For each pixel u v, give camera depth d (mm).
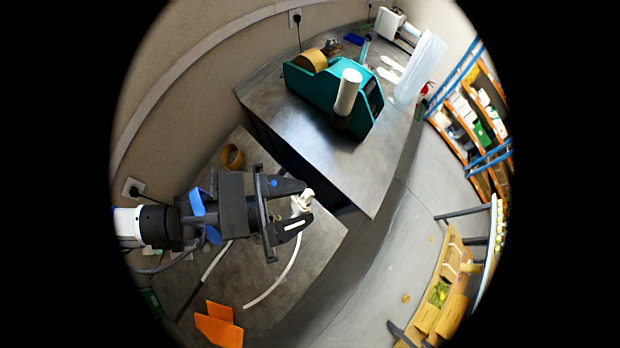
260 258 363
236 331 259
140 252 263
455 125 1438
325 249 382
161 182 333
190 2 132
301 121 476
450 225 954
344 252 1046
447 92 1052
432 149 1441
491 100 680
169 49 169
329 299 906
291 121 475
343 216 1146
